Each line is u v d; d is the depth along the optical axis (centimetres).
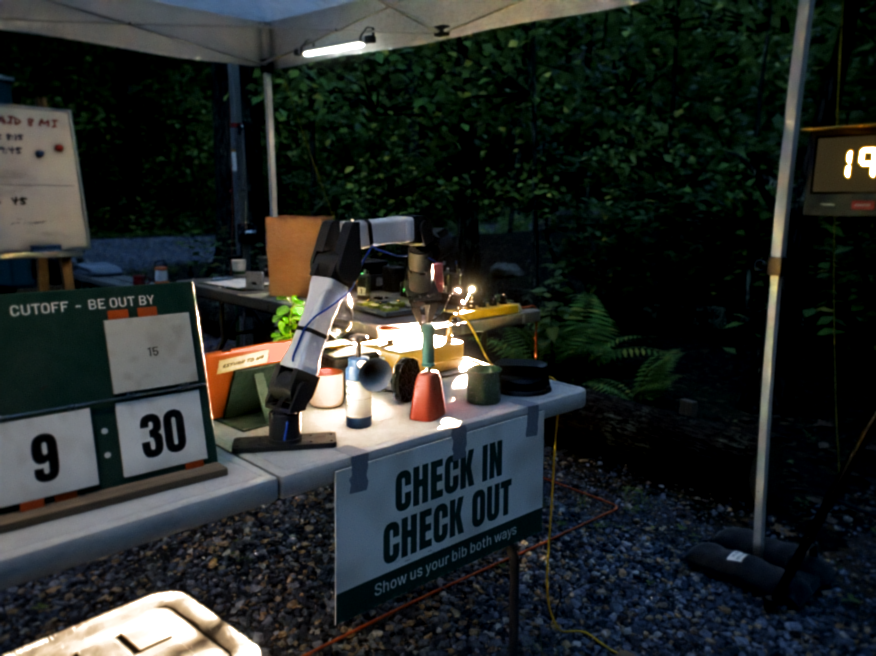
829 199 228.2
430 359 176.0
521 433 186.4
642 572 264.4
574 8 299.9
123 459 136.6
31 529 123.9
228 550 276.4
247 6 434.0
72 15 388.4
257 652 166.1
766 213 621.6
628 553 277.5
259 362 173.4
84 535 121.8
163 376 141.5
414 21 362.9
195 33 427.1
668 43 702.0
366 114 908.1
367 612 239.3
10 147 356.6
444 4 348.1
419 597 244.2
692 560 263.8
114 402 137.1
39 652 169.3
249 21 445.9
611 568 266.0
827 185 228.2
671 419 340.2
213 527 295.1
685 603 248.0
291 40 438.1
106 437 135.8
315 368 158.8
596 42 3297.9
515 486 187.4
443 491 171.1
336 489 151.3
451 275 340.3
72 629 176.1
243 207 495.6
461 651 219.4
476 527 179.8
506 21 323.9
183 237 1657.0
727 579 256.9
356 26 394.7
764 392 254.7
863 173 221.0
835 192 226.8
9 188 355.9
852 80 540.5
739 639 228.7
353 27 396.5
